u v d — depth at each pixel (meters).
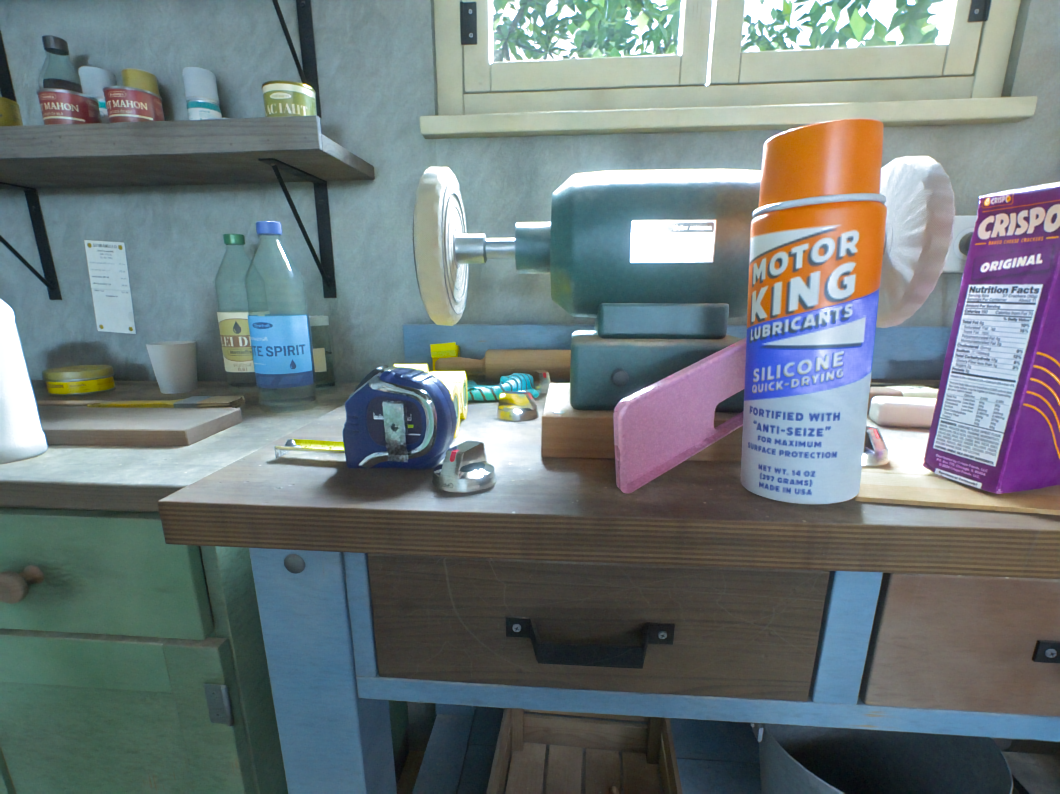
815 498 0.381
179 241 1.012
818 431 0.369
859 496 0.398
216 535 0.410
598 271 0.484
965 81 0.851
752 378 0.396
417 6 0.874
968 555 0.361
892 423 0.612
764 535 0.370
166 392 0.948
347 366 1.048
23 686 0.614
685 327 0.507
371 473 0.467
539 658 0.421
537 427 0.620
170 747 0.619
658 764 1.011
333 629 0.471
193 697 0.585
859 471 0.387
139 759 0.628
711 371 0.427
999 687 0.430
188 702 0.588
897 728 0.451
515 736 1.024
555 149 0.913
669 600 0.436
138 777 0.636
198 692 0.583
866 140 0.331
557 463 0.492
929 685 0.436
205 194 0.985
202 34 0.914
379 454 0.468
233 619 0.587
